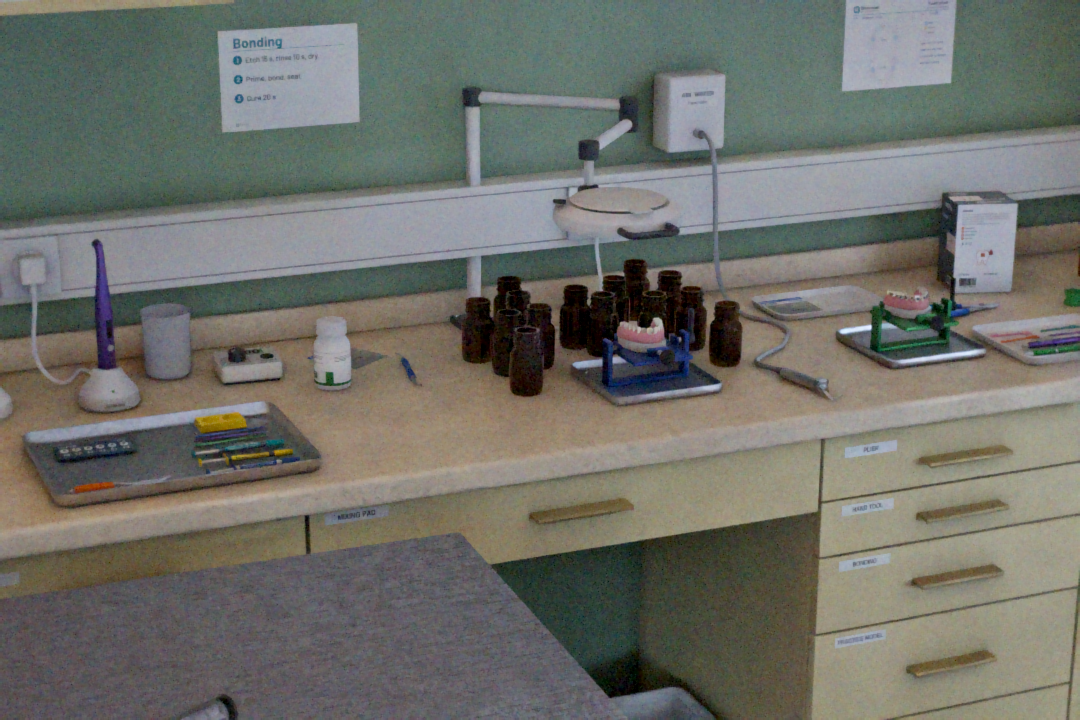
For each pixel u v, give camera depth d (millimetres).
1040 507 3046
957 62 3466
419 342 3133
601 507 2735
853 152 3373
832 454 2875
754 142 3362
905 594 2996
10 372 2992
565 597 3461
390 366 3022
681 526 2814
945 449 2948
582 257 3303
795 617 3000
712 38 3279
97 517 2471
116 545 2509
